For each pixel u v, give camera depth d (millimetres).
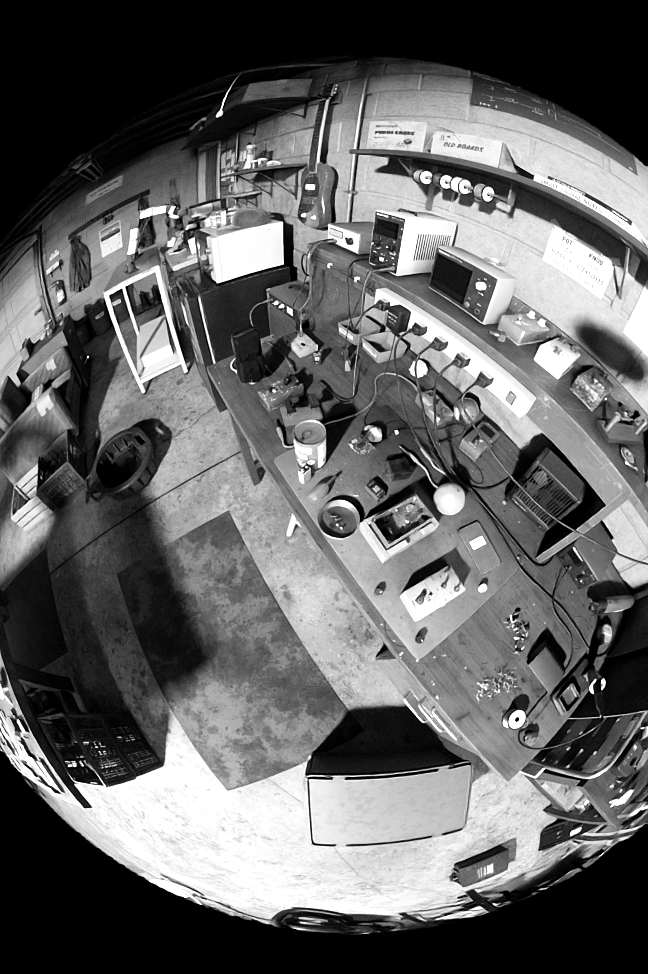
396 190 653
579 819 388
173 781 787
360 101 296
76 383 1665
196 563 1379
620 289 349
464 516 753
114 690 977
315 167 699
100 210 1126
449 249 524
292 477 768
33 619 996
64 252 1203
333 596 1375
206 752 928
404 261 619
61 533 1328
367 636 1296
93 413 1814
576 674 544
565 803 586
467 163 298
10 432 978
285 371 965
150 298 2778
